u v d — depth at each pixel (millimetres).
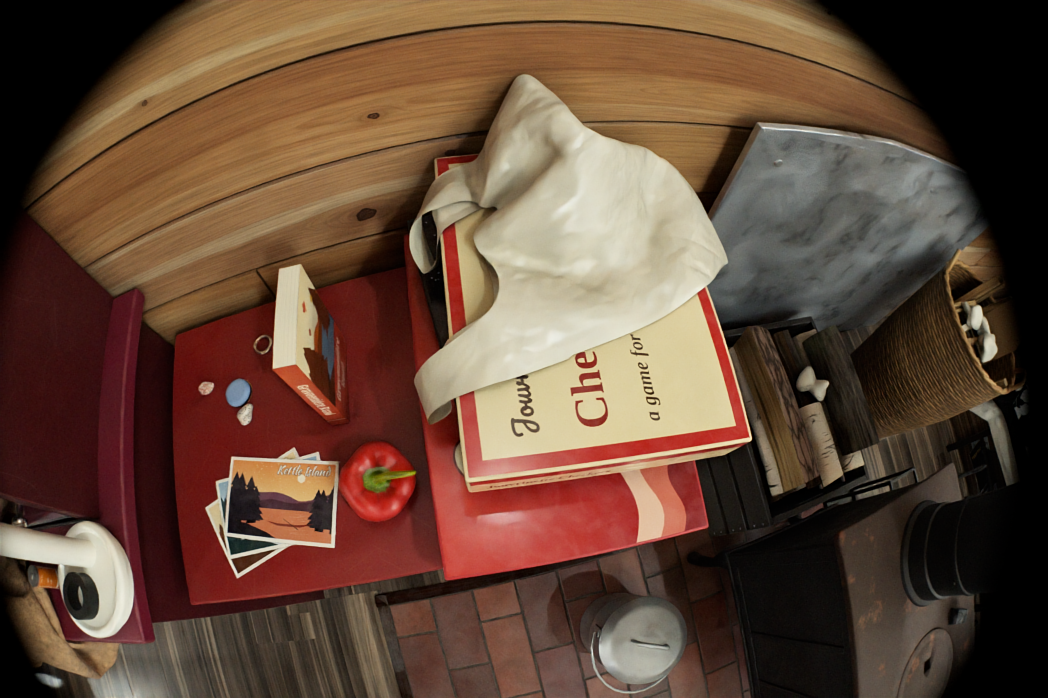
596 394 373
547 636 1049
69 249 350
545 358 375
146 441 511
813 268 796
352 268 604
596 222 377
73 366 367
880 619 486
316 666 1019
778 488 836
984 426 1244
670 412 370
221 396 558
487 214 424
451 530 449
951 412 823
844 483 893
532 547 446
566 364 380
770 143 439
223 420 548
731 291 839
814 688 590
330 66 304
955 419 1248
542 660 1032
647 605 834
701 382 378
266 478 525
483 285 400
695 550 1111
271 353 576
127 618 345
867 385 1090
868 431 776
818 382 837
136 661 971
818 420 841
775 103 412
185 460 531
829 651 558
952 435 1227
